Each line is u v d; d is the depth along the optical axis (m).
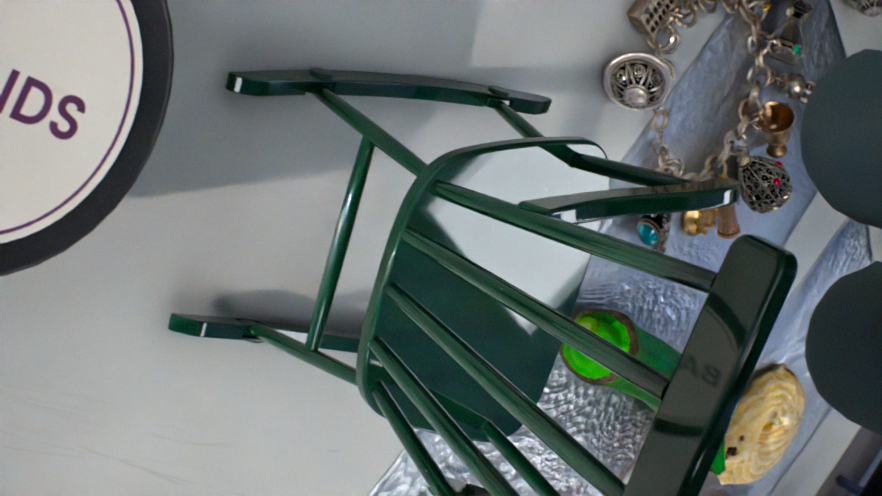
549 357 0.236
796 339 0.455
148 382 0.233
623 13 0.295
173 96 0.211
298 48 0.228
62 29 0.161
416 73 0.253
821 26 0.374
